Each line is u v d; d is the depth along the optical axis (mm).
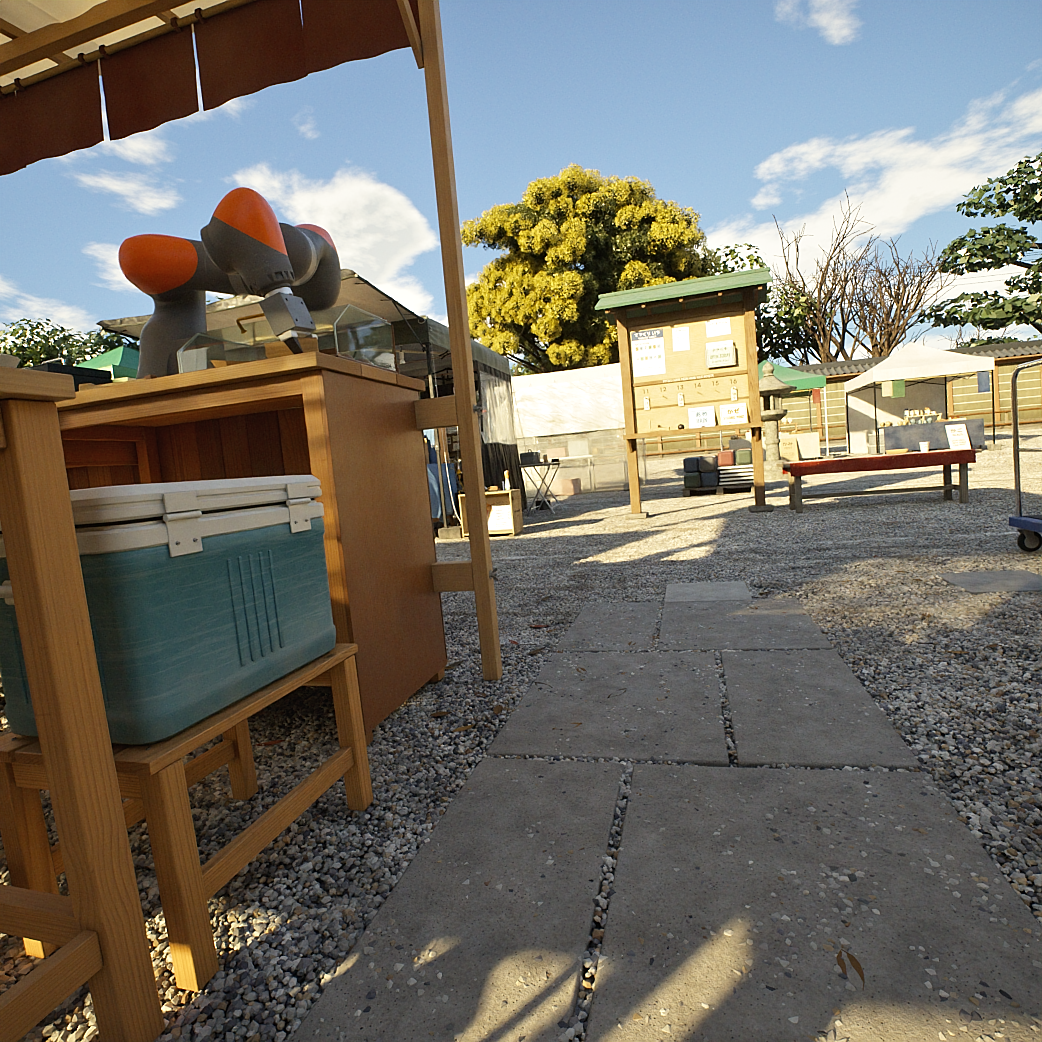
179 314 1573
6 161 1970
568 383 10460
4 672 708
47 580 540
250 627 808
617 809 977
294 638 899
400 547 1469
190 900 666
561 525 5635
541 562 3566
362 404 1336
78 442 1668
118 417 1341
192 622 718
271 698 821
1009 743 1047
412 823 983
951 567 2487
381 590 1366
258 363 1192
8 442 522
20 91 1914
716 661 1630
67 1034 620
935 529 3477
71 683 555
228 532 779
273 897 822
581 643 1889
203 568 739
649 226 24815
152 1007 607
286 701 1608
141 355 1536
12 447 522
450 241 1521
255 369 1195
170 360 1525
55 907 604
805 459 15379
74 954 542
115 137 1850
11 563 538
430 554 1635
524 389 10674
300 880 854
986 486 5784
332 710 1512
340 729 1019
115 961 573
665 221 23978
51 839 1033
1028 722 1120
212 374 1223
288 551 897
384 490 1410
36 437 538
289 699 1613
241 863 754
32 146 1923
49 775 557
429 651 1589
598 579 2901
